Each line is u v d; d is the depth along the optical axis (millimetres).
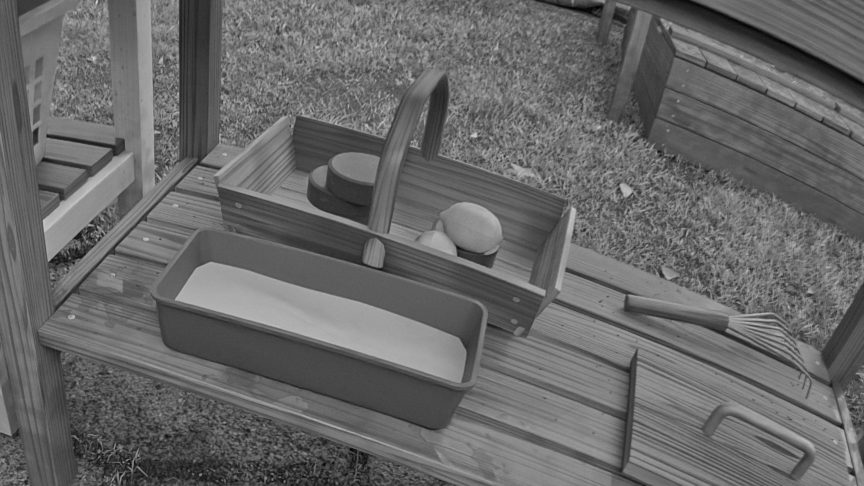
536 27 2370
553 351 732
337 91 1791
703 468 595
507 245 826
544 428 662
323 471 981
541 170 1558
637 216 1440
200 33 872
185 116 980
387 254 735
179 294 748
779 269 1309
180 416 1061
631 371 701
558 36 2282
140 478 994
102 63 1977
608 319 772
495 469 632
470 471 632
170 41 2020
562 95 1902
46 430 878
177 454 1016
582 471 627
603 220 1402
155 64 1957
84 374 1122
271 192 893
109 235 895
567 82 1998
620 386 697
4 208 650
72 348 763
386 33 2115
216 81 944
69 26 2216
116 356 741
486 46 2175
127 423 1056
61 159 1034
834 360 704
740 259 1327
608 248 1315
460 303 681
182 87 947
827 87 268
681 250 1357
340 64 1911
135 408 1074
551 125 1709
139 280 816
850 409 1033
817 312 1217
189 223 889
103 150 1048
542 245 807
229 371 719
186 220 894
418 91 651
